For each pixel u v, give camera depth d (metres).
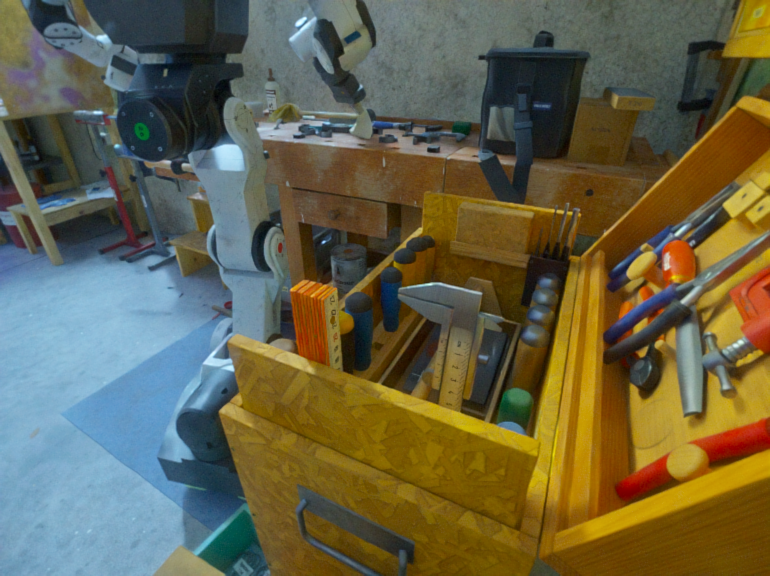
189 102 0.731
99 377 1.539
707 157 0.431
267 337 1.182
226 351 1.178
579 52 0.909
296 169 1.276
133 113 0.695
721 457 0.219
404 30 1.525
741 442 0.208
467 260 0.607
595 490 0.236
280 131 1.390
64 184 2.892
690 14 1.152
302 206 1.341
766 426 0.199
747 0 0.469
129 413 1.380
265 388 0.289
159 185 2.611
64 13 0.881
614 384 0.352
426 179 1.096
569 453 0.270
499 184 1.007
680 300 0.342
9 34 1.907
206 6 0.697
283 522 0.359
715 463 0.227
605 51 1.285
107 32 0.697
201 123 0.773
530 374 0.427
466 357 0.262
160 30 0.679
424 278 0.617
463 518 0.241
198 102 0.755
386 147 1.150
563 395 0.325
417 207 1.209
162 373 1.556
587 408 0.295
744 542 0.157
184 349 1.684
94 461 1.217
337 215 1.264
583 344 0.374
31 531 1.028
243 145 0.902
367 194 1.202
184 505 1.097
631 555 0.188
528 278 0.559
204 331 1.795
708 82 1.205
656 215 0.479
